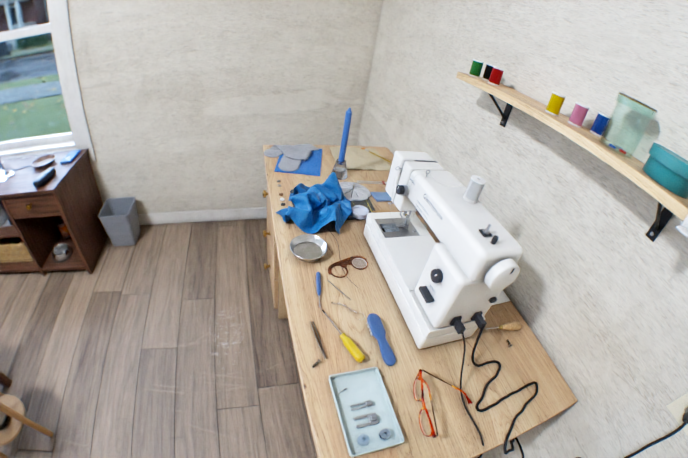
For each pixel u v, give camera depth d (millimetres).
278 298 1423
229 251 1846
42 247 1405
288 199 1027
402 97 1354
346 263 826
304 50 1515
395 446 476
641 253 452
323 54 1553
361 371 582
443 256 559
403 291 698
